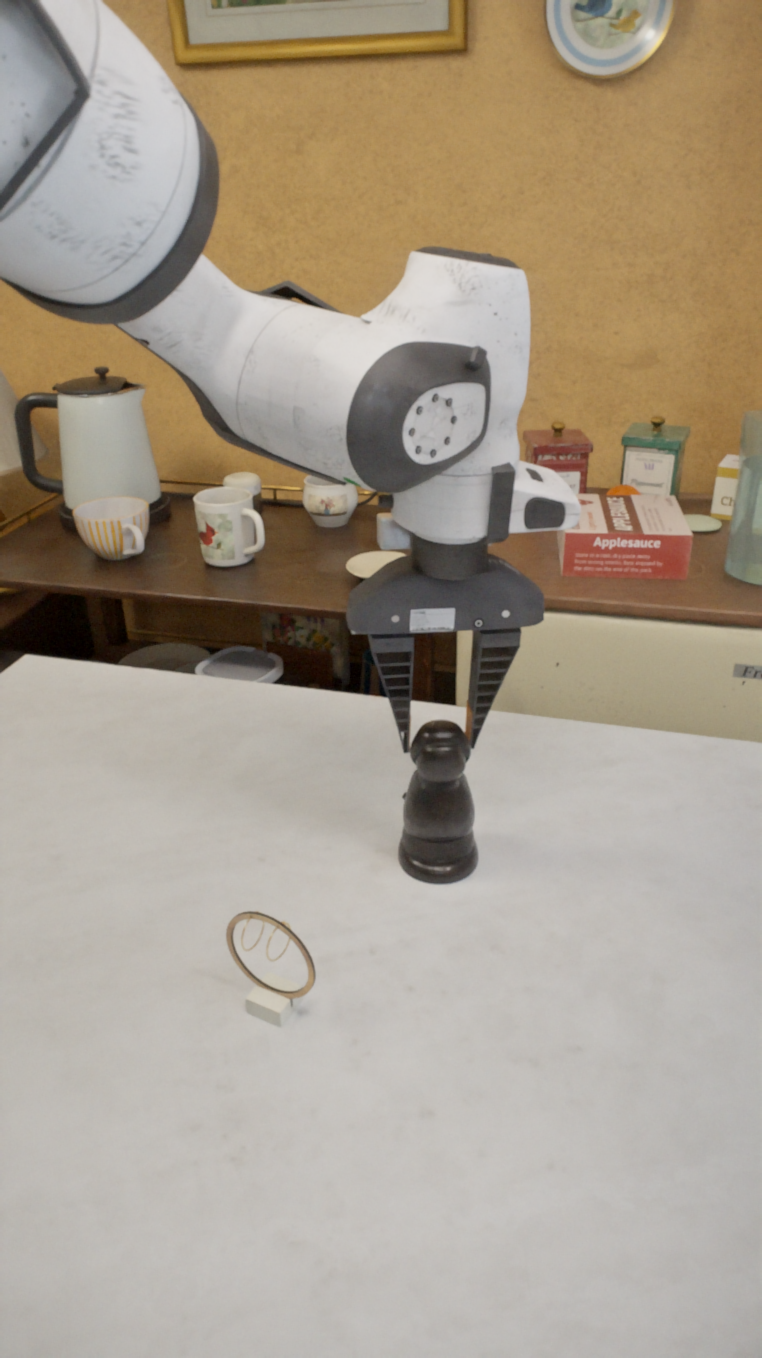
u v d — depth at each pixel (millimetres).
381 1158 600
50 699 1126
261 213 1498
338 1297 527
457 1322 514
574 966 738
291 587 1316
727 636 1095
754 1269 536
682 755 994
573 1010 700
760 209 1326
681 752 999
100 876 844
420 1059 665
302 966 744
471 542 668
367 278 1503
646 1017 693
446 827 801
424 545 679
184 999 717
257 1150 606
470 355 545
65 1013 708
